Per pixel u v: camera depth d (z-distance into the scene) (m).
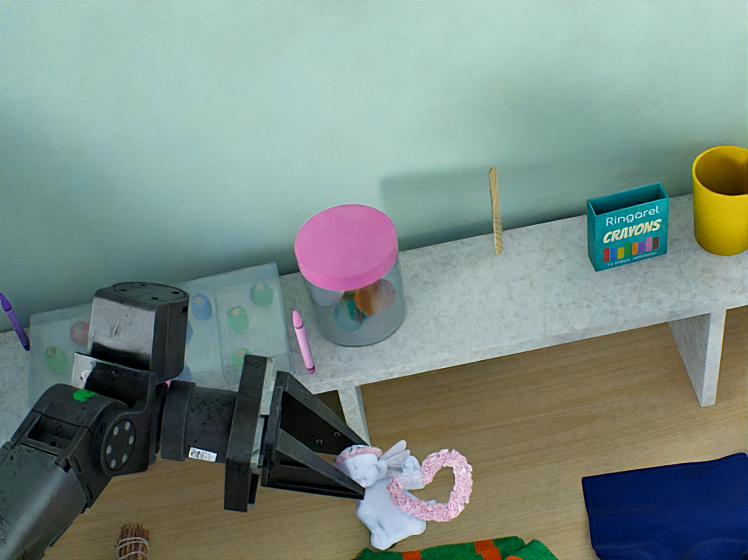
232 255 1.255
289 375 0.950
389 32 1.088
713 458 1.235
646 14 1.113
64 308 1.272
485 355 1.162
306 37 1.078
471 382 1.341
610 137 1.215
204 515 1.270
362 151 1.182
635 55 1.146
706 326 1.194
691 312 1.163
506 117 1.178
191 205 1.198
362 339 1.182
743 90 1.195
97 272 1.243
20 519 0.791
